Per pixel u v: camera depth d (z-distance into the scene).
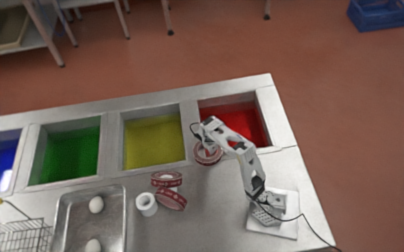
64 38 3.114
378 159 2.043
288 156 1.089
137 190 1.060
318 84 2.472
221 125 0.902
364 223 1.810
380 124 2.202
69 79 2.749
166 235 0.961
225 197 1.018
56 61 2.911
